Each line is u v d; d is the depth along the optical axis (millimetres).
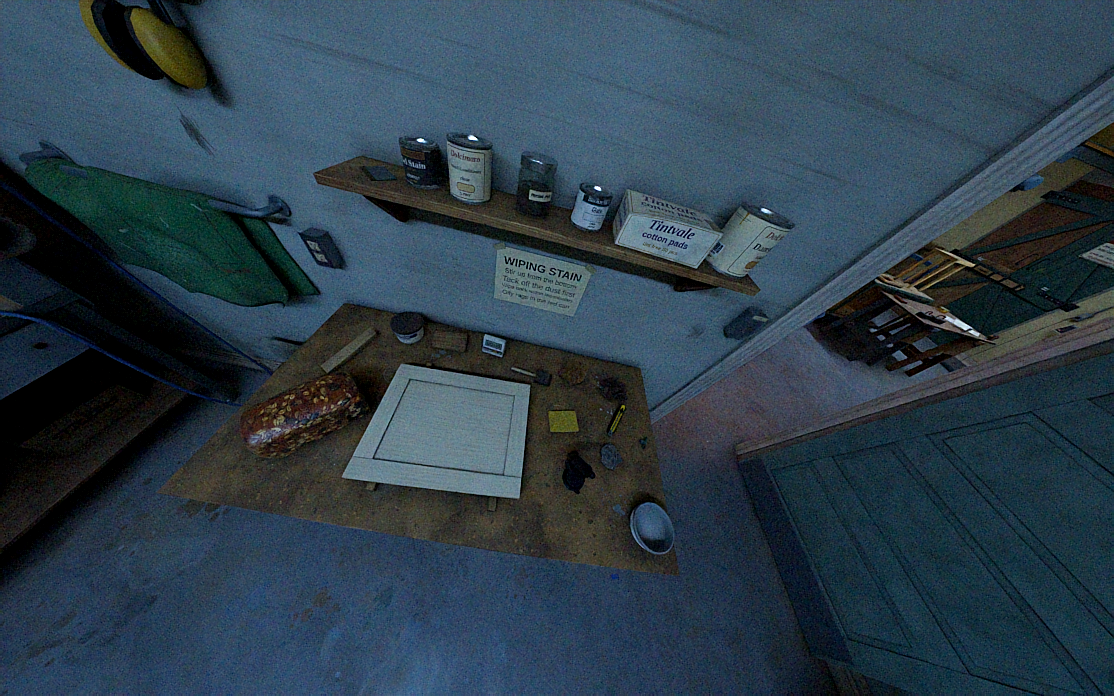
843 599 1101
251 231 705
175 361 1091
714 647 1123
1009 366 844
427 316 949
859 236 542
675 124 441
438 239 686
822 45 350
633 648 1071
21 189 668
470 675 933
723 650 1122
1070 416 715
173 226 616
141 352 991
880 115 395
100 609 844
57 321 781
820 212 517
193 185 638
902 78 362
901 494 1006
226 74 455
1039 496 735
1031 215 3412
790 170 469
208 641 854
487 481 612
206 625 875
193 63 421
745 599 1266
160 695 768
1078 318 2941
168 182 639
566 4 352
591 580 1196
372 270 801
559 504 644
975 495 841
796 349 2972
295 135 524
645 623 1132
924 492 950
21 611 805
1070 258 3084
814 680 1114
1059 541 694
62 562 889
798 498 1361
